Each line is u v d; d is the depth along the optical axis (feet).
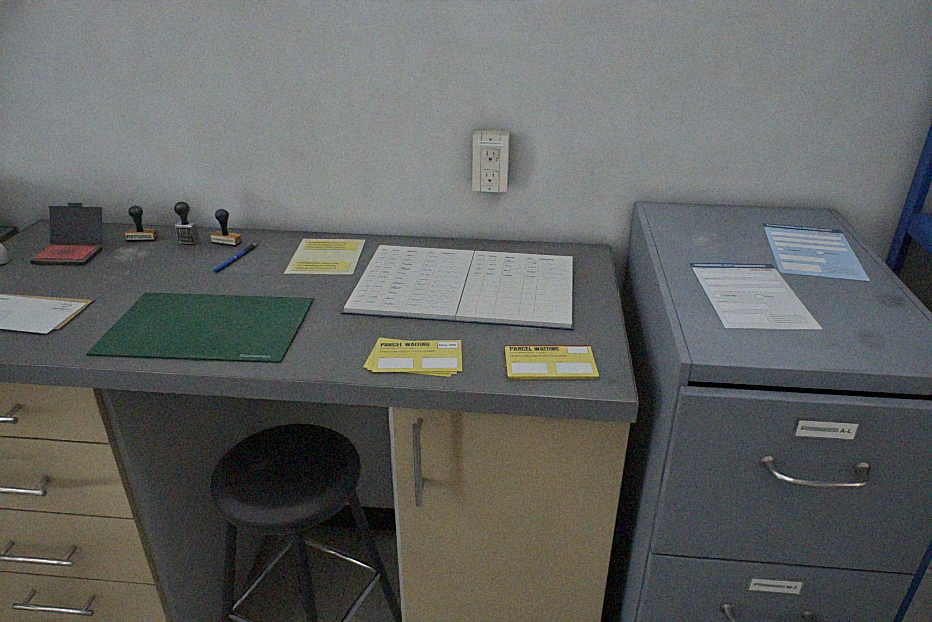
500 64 4.499
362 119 4.762
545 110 4.614
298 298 4.298
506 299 4.247
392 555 6.416
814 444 3.209
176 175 5.098
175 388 3.679
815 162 4.609
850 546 3.491
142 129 4.951
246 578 6.164
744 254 4.119
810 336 3.342
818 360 3.166
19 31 4.695
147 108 4.872
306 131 4.842
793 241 4.270
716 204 4.813
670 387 3.358
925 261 4.868
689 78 4.430
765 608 3.767
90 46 4.698
